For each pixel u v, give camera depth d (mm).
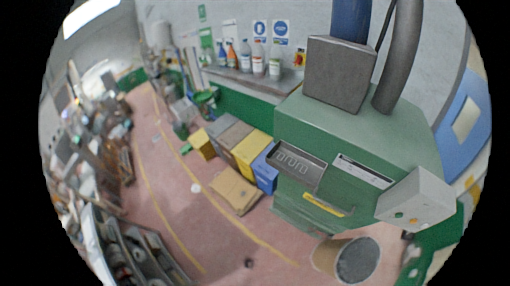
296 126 370
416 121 321
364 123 327
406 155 226
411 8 106
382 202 246
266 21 751
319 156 378
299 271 797
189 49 1557
